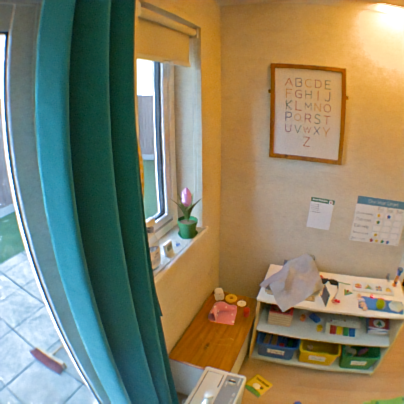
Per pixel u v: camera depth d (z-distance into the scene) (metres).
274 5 1.337
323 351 1.626
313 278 1.563
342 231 1.608
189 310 1.614
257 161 1.699
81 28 0.454
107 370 0.638
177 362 1.320
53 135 0.437
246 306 1.722
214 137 1.641
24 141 0.638
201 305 1.804
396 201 1.404
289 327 1.578
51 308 0.784
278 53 1.437
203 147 1.509
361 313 1.283
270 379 1.534
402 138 1.290
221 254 2.011
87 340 0.606
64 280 0.545
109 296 0.663
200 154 1.502
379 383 1.291
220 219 1.925
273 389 1.449
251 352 1.680
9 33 0.500
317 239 1.692
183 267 1.459
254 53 1.490
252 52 1.493
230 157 1.760
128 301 0.657
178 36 1.185
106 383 0.676
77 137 0.537
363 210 1.511
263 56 1.477
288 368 1.609
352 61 1.280
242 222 1.866
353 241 1.595
